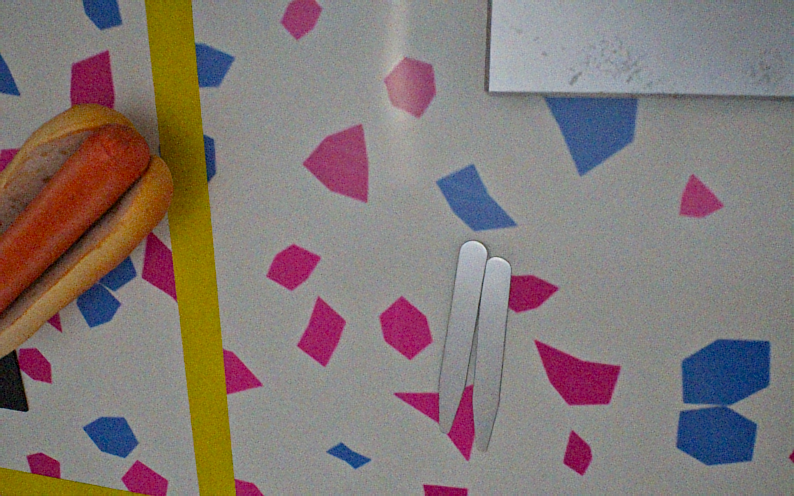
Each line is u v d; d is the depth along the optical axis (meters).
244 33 0.215
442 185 0.216
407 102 0.210
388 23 0.204
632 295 0.213
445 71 0.204
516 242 0.216
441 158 0.213
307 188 0.227
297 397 0.255
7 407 0.289
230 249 0.241
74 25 0.228
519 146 0.206
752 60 0.169
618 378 0.223
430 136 0.212
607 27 0.175
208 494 0.280
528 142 0.205
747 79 0.171
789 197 0.193
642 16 0.172
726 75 0.172
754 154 0.192
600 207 0.207
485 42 0.199
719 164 0.195
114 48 0.227
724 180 0.196
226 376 0.259
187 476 0.280
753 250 0.200
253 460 0.269
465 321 0.227
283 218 0.233
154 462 0.282
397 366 0.240
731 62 0.171
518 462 0.241
